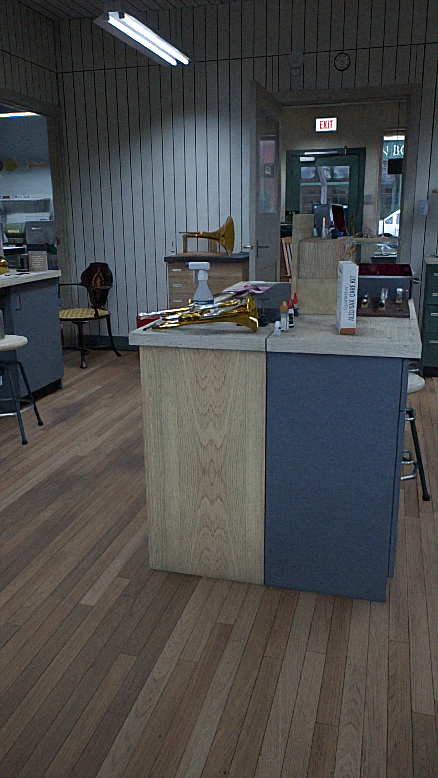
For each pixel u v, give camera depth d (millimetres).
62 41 5245
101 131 5358
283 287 2741
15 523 2584
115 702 1627
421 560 2270
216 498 2094
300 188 9532
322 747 1482
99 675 1723
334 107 9103
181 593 2092
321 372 1884
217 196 5236
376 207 9360
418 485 2893
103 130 5351
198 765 1438
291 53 4767
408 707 1598
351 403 1884
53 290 4353
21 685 1690
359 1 4585
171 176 5296
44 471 3107
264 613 1981
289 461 1988
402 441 1874
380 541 1976
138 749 1483
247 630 1901
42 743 1503
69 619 1964
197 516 2132
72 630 1912
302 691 1656
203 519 2128
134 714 1587
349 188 9337
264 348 1897
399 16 4543
